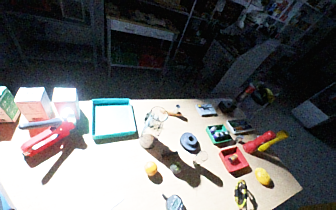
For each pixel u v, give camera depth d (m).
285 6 2.530
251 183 0.631
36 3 1.468
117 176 0.480
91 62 1.962
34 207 0.370
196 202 0.505
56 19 1.481
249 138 0.832
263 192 0.621
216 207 0.516
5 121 0.472
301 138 2.629
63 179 0.428
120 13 1.541
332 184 2.065
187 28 2.497
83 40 2.130
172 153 0.588
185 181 0.543
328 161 2.418
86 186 0.435
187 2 2.125
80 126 0.554
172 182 0.525
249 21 2.337
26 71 1.663
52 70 1.799
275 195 0.630
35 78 1.639
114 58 1.995
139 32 1.667
